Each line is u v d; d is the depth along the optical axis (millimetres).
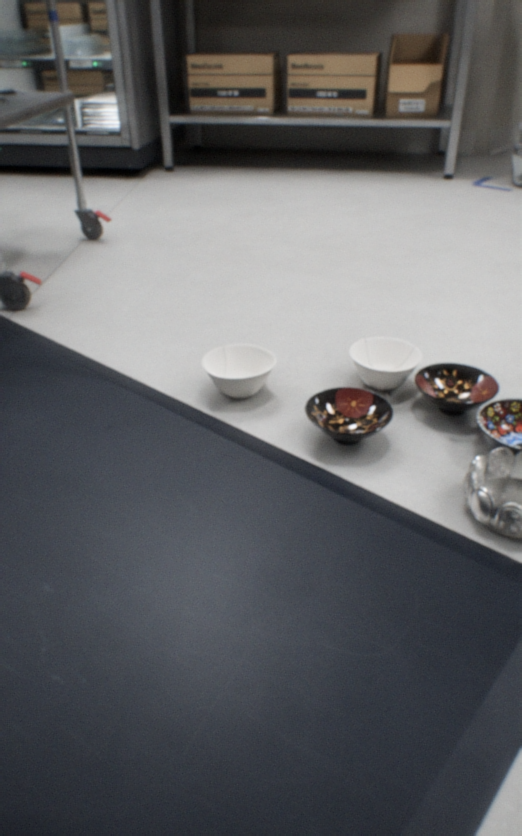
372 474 1052
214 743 662
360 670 732
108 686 718
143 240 2084
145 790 623
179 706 697
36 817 604
